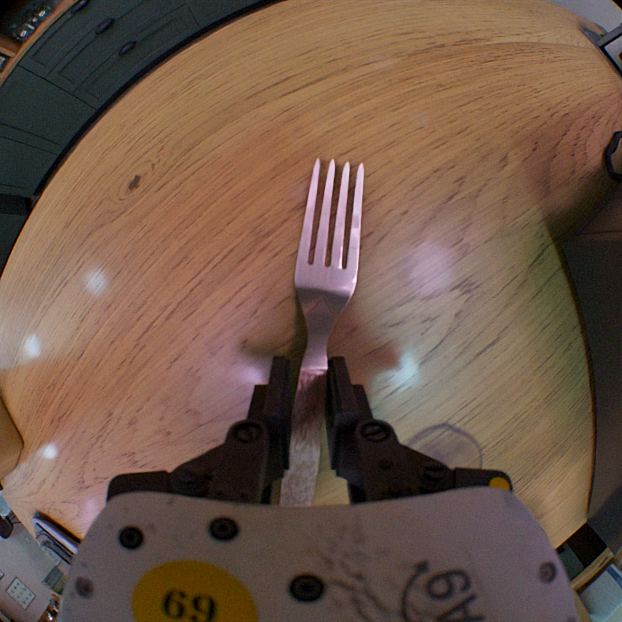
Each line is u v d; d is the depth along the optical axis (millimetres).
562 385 129
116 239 126
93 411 143
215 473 60
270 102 113
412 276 124
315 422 113
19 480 179
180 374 135
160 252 126
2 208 717
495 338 126
